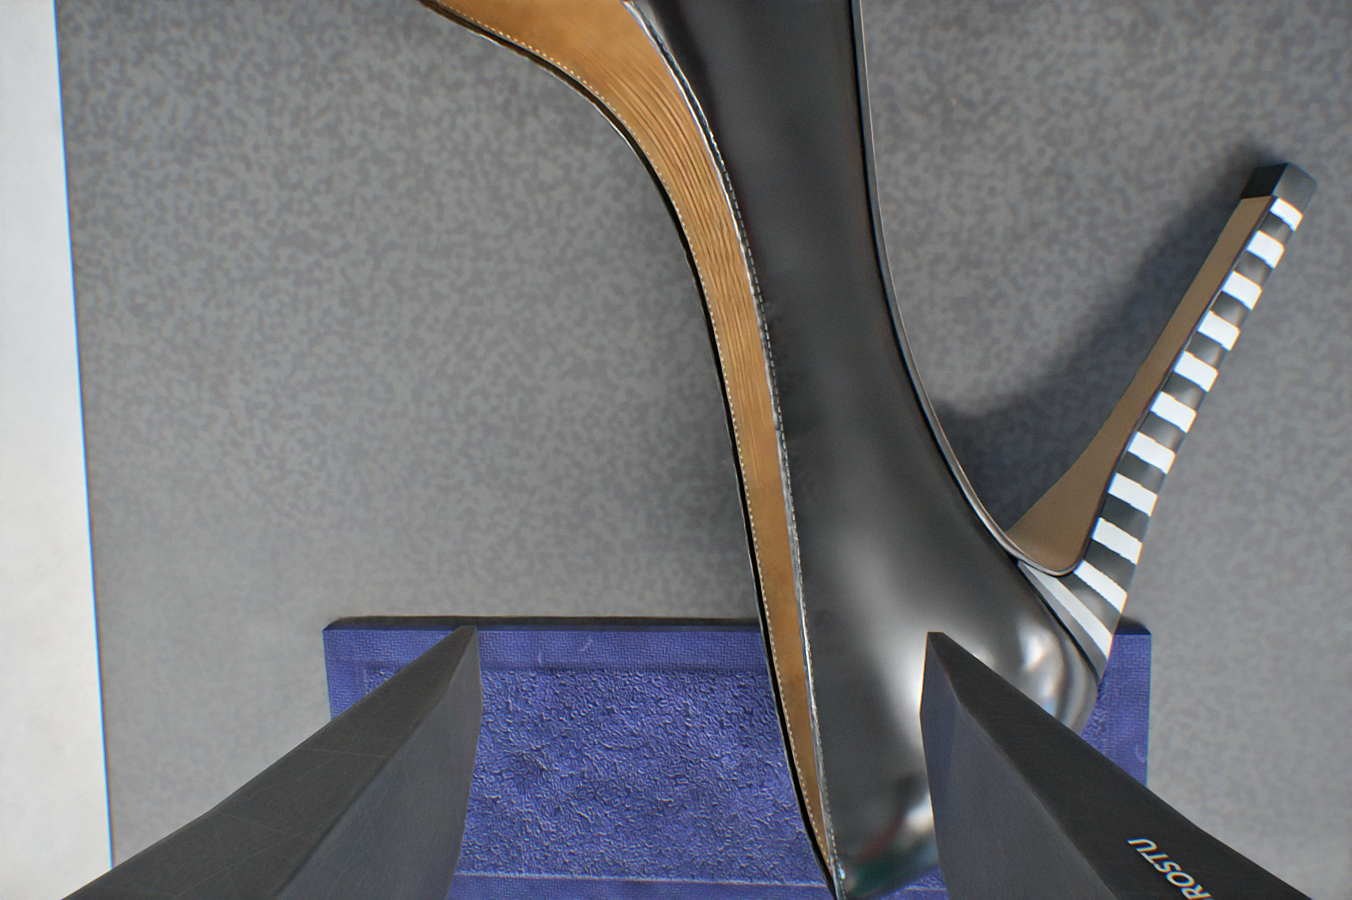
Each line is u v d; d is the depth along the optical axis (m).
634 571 0.277
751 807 0.280
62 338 0.931
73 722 0.994
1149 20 0.241
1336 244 0.245
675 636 0.274
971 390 0.260
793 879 0.282
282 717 0.295
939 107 0.250
